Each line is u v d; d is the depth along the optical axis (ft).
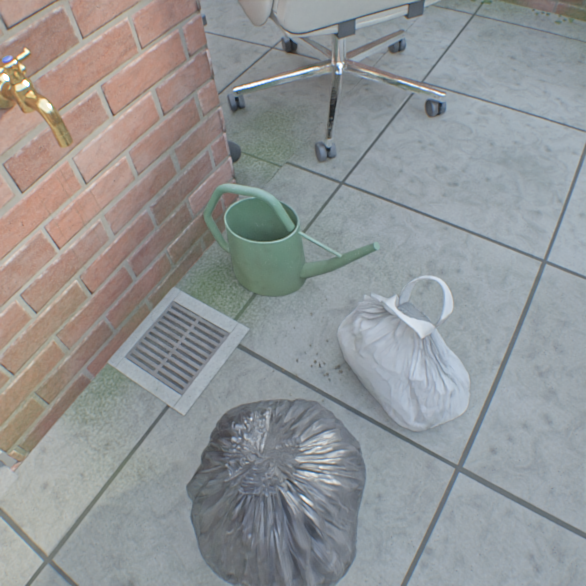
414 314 2.781
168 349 3.809
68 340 3.334
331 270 3.714
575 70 5.549
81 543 3.023
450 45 6.077
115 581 2.872
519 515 2.877
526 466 3.046
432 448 3.184
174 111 3.329
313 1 3.600
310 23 3.816
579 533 2.770
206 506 2.325
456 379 2.803
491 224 4.257
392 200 4.549
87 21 2.458
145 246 3.650
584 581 2.608
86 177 2.899
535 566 2.696
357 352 3.186
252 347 3.772
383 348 2.952
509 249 4.086
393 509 2.984
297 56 6.215
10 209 2.545
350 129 5.213
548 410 3.245
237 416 2.571
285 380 3.583
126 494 3.193
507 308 3.751
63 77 2.481
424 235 4.263
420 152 4.900
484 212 4.348
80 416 3.553
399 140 5.039
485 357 3.529
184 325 3.927
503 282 3.896
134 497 3.177
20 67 1.964
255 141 5.243
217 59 6.356
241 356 3.736
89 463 3.334
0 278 2.651
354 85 5.706
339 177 4.786
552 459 3.050
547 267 3.940
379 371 2.992
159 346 3.845
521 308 3.738
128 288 3.691
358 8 3.872
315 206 4.591
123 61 2.773
